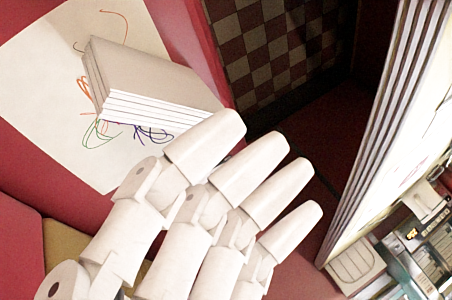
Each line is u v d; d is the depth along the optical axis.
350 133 1.192
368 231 0.882
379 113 0.211
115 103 0.251
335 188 1.083
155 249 0.817
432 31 0.126
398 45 0.154
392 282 0.846
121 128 0.436
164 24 0.349
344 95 1.304
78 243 0.431
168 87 0.313
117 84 0.250
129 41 0.341
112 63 0.278
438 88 0.181
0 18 0.236
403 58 0.158
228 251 0.094
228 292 0.088
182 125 0.317
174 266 0.074
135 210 0.067
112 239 0.061
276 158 0.096
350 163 1.121
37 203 0.448
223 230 0.101
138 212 0.067
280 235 0.111
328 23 1.167
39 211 0.463
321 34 1.198
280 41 1.112
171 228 0.084
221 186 0.090
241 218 0.104
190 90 0.345
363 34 1.099
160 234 0.761
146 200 0.070
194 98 0.332
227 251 0.094
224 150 0.081
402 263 0.739
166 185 0.076
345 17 1.191
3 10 0.232
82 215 0.535
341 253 0.849
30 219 0.343
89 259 0.057
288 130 1.276
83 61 0.311
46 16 0.264
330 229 0.535
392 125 0.203
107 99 0.243
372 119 0.229
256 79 1.207
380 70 1.131
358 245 0.847
